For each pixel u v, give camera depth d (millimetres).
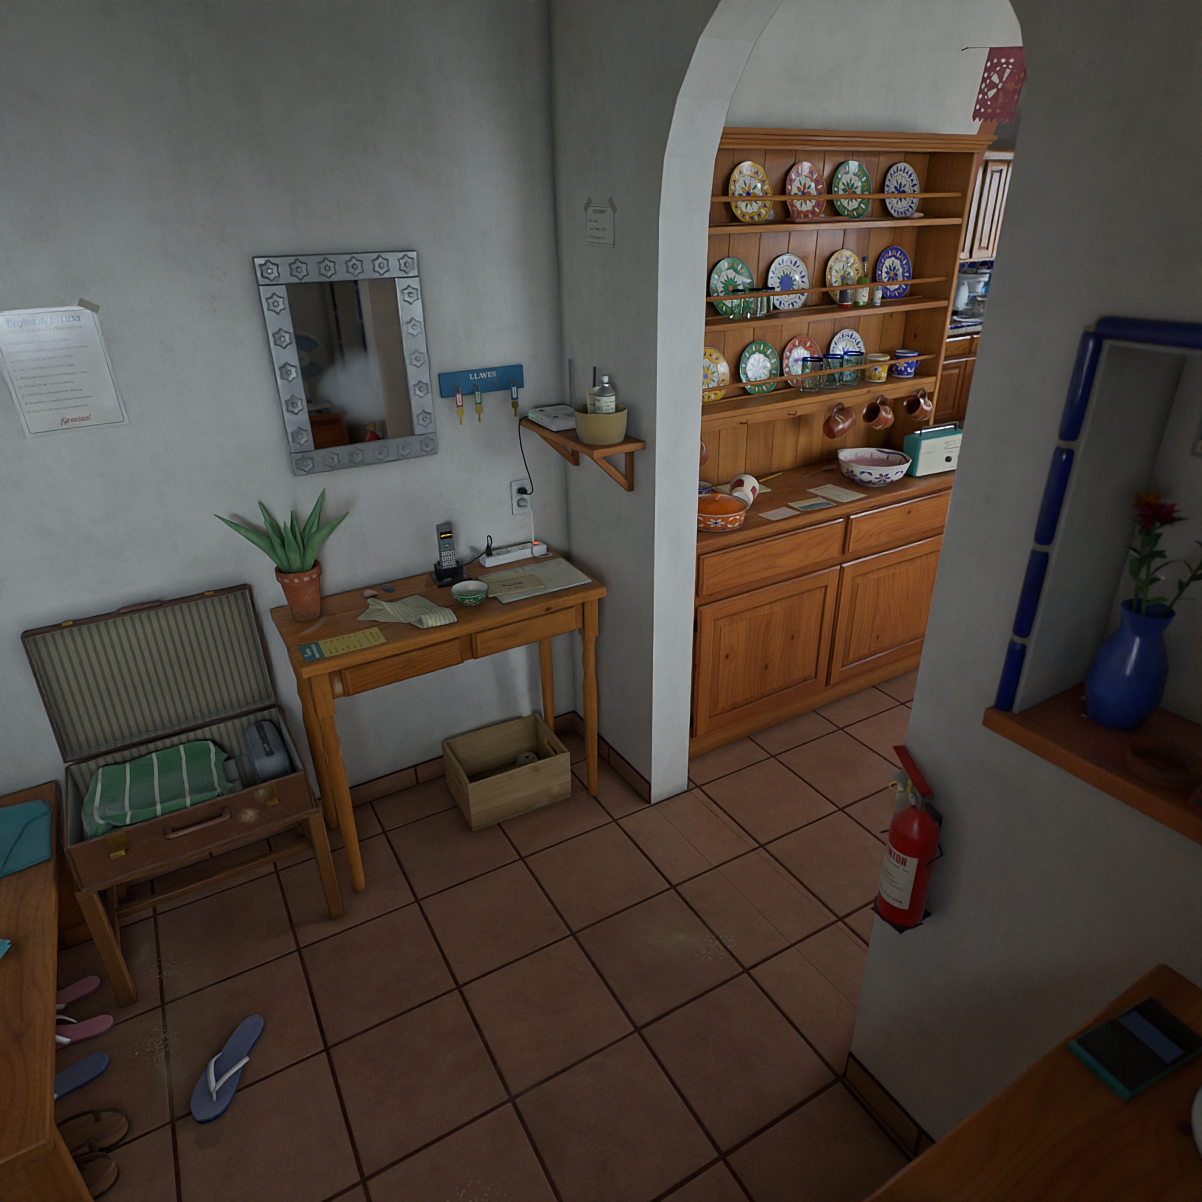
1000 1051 1438
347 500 2345
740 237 2675
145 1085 1880
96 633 2116
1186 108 880
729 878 2417
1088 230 992
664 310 2042
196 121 1842
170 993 2101
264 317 2045
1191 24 860
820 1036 1953
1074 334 1035
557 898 2361
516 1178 1681
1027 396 1108
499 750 2877
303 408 2168
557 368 2532
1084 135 971
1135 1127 882
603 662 2783
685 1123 1774
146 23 1738
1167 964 1131
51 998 1580
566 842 2570
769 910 2304
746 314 2727
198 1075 1899
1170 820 1049
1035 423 1107
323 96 1949
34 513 1962
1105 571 1219
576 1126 1773
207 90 1832
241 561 2255
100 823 1906
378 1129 1777
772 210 2700
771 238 2739
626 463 2301
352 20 1923
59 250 1803
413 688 2696
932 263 3053
